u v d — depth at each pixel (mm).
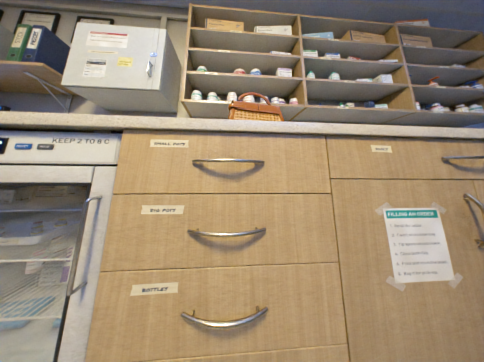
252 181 323
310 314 284
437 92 958
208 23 884
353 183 341
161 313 266
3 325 261
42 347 259
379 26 989
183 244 289
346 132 350
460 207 351
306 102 813
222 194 314
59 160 311
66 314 267
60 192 307
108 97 773
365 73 1000
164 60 750
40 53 719
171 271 279
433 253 324
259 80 849
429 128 371
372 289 301
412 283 310
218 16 934
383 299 299
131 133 322
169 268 284
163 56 739
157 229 291
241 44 945
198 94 797
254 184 322
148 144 320
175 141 326
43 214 297
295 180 331
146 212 294
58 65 798
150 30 756
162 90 736
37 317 266
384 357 280
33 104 909
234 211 309
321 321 283
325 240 312
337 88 922
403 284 306
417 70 967
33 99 914
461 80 1065
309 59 882
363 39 963
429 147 375
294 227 312
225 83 880
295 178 332
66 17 1039
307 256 303
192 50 824
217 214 305
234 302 278
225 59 887
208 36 891
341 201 331
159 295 271
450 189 358
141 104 848
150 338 258
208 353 260
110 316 259
